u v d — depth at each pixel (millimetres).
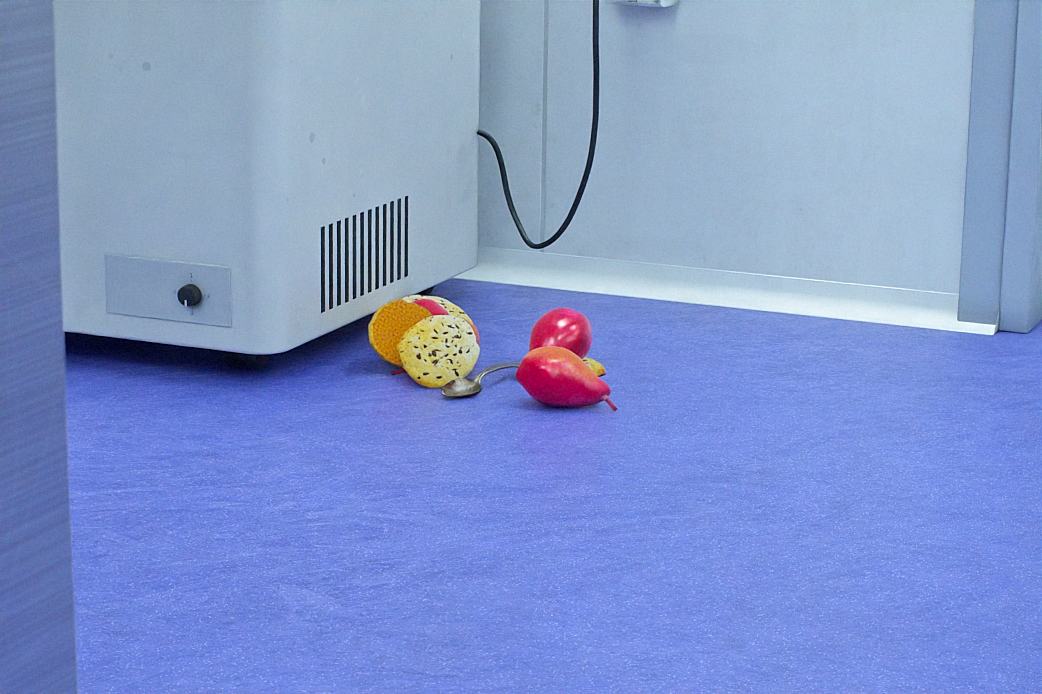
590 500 2305
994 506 2299
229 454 2432
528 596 2053
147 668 1885
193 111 2607
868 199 2994
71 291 2721
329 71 2670
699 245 3093
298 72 2609
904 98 2946
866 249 3010
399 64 2818
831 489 2346
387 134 2813
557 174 3144
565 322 2701
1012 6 2862
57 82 2664
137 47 2615
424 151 2905
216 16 2569
